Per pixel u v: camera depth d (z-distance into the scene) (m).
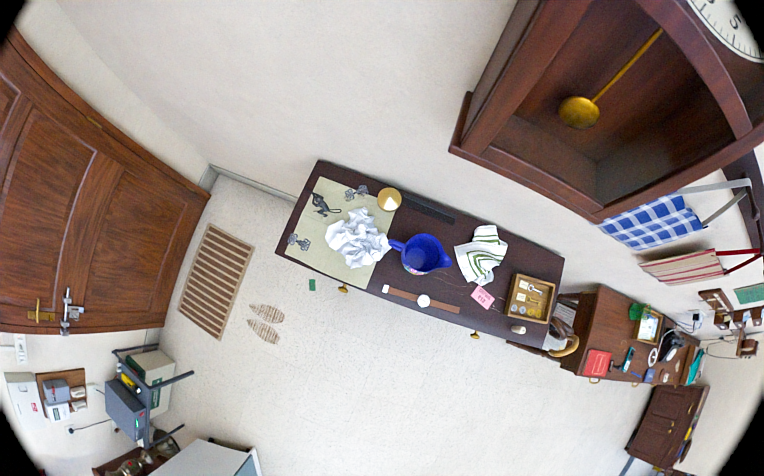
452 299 0.722
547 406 1.371
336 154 0.759
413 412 1.375
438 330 1.503
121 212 0.892
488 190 0.619
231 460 1.018
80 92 0.437
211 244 1.561
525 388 1.412
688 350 0.852
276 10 0.297
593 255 0.674
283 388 1.380
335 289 1.540
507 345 1.485
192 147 1.300
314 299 1.521
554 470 1.202
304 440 1.296
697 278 0.348
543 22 0.121
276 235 1.599
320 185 0.784
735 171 0.104
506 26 0.216
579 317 0.932
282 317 1.487
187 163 1.331
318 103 0.532
